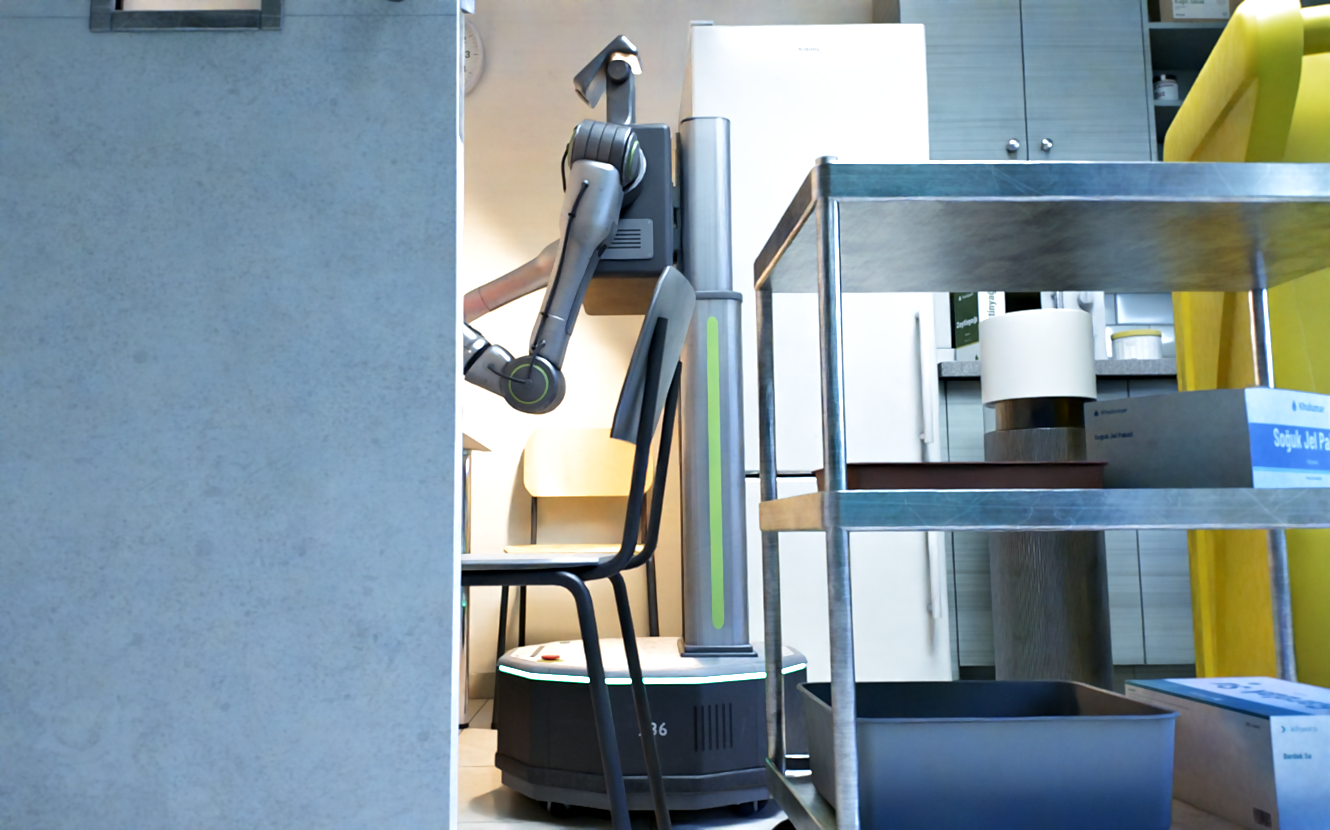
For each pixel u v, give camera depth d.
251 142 1.080
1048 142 3.087
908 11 3.163
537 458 3.276
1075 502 1.128
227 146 1.079
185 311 1.060
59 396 1.049
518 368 1.878
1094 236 1.311
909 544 2.641
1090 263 1.443
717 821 1.841
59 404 1.048
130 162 1.076
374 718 1.017
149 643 1.023
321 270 1.066
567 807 1.863
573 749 1.821
